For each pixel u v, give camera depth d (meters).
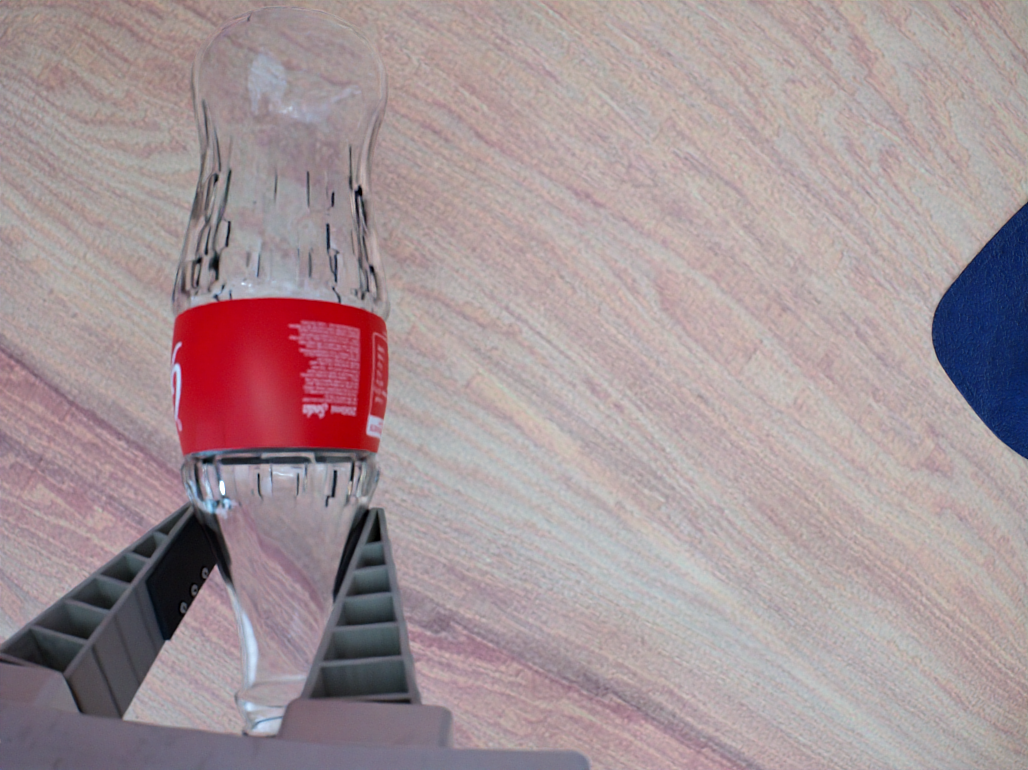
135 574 0.154
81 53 0.260
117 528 0.271
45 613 0.131
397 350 0.269
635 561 0.276
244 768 0.087
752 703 0.280
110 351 0.267
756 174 0.268
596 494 0.274
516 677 0.278
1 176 0.262
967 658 0.282
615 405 0.272
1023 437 0.273
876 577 0.278
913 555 0.278
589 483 0.274
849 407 0.274
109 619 0.131
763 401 0.273
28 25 0.259
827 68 0.267
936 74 0.267
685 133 0.267
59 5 0.259
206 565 0.173
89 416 0.268
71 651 0.126
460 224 0.267
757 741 0.281
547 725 0.279
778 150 0.268
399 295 0.268
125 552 0.153
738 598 0.278
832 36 0.266
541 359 0.271
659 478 0.274
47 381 0.267
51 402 0.268
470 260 0.268
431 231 0.267
